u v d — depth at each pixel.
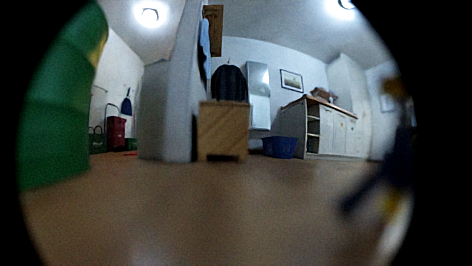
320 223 0.128
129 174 0.377
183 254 0.098
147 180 0.332
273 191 0.283
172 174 0.428
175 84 0.617
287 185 0.324
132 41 1.220
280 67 1.539
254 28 1.177
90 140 0.981
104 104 1.269
